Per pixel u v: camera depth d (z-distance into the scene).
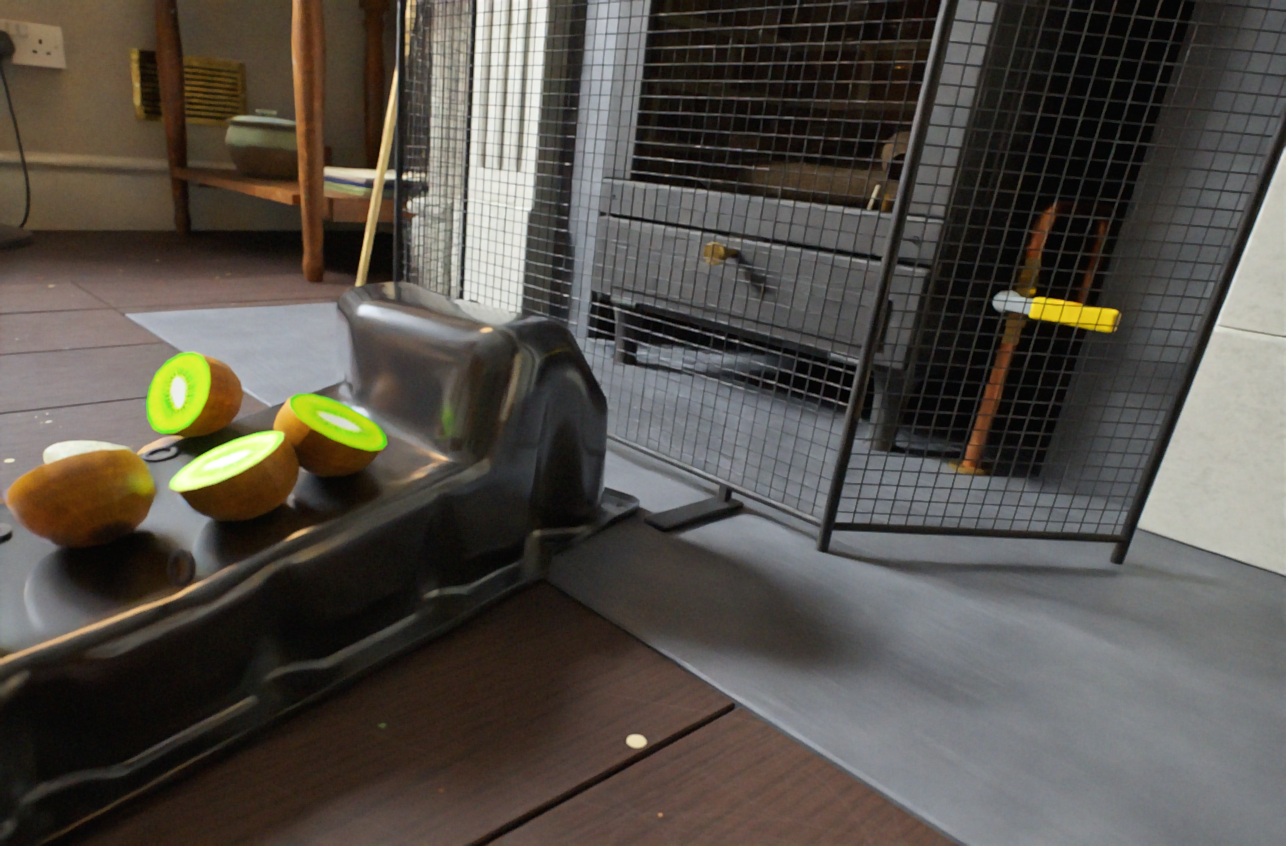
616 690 0.429
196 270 1.468
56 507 0.361
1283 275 0.604
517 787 0.359
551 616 0.491
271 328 1.107
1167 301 0.689
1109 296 0.719
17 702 0.309
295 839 0.323
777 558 0.587
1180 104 0.659
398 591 0.459
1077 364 0.747
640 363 1.091
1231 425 0.632
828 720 0.420
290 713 0.384
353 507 0.432
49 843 0.305
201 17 1.841
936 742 0.411
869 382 1.096
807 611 0.521
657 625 0.491
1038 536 0.610
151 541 0.398
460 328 0.503
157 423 0.488
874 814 0.362
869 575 0.574
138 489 0.382
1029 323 0.739
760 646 0.479
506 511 0.520
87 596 0.353
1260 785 0.400
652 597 0.521
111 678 0.335
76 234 1.749
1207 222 0.660
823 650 0.480
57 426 0.712
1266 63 0.617
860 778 0.385
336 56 2.052
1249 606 0.577
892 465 0.793
